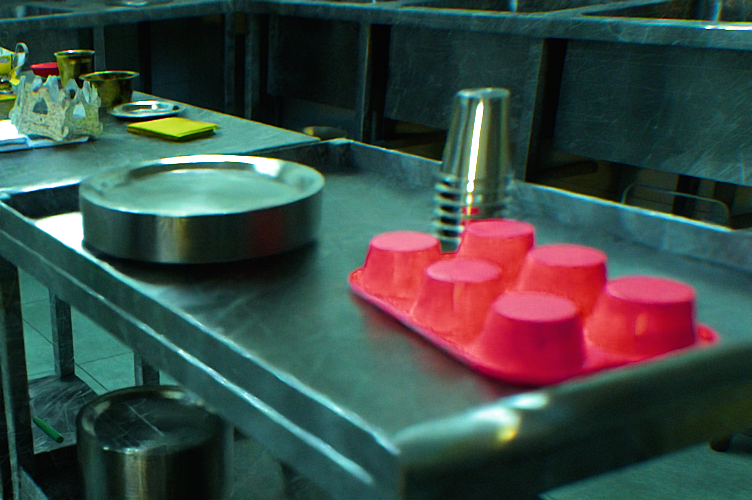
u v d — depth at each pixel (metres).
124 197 1.027
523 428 0.489
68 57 1.697
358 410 0.664
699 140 2.201
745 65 2.088
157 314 0.794
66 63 1.704
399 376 0.709
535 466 0.600
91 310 0.914
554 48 2.559
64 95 1.372
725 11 2.546
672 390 0.510
